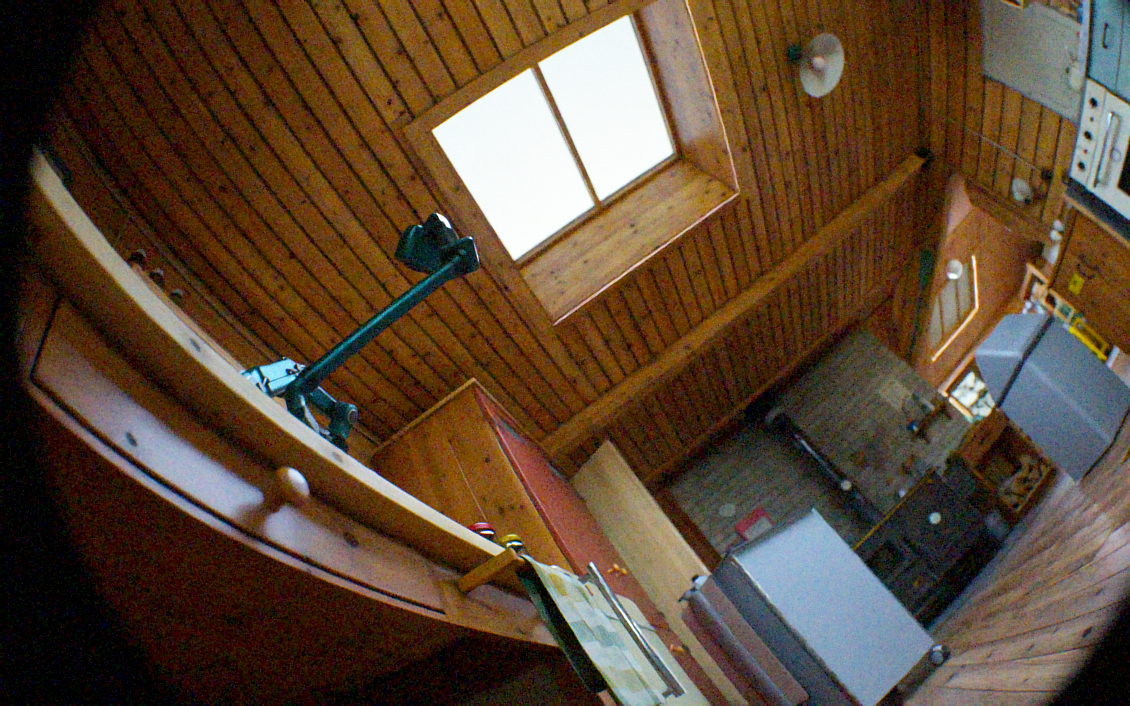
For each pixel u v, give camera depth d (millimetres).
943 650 1304
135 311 297
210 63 1175
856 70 2592
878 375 4170
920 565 2591
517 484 1797
